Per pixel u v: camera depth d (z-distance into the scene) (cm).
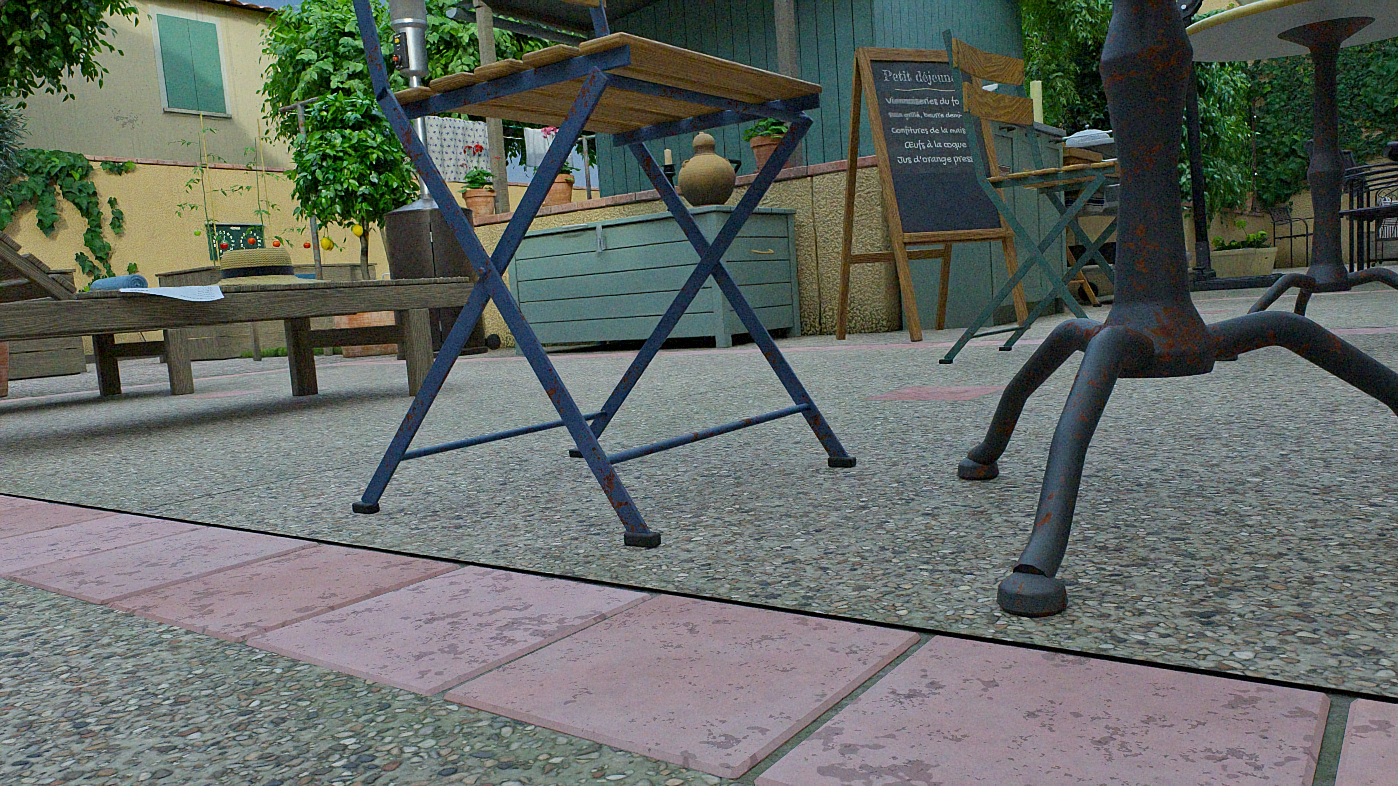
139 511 129.4
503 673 62.1
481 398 259.9
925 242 368.2
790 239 455.2
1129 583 70.5
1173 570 72.7
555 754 50.3
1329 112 214.7
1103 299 659.5
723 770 47.5
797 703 54.3
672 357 375.6
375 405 262.6
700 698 56.0
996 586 72.0
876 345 356.7
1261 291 593.8
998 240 383.0
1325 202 216.8
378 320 615.1
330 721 56.6
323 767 50.8
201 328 780.2
